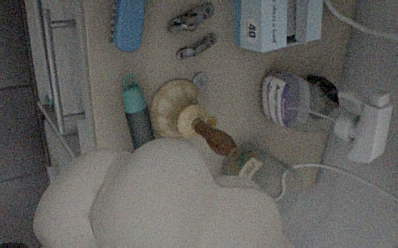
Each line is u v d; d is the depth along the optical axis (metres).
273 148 0.658
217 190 0.069
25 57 1.101
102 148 0.077
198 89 0.529
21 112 1.184
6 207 1.334
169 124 0.510
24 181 1.311
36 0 0.906
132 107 0.467
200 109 0.488
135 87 0.458
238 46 0.524
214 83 0.540
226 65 0.532
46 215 0.071
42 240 0.074
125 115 0.484
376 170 0.638
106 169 0.072
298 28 0.457
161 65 0.492
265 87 0.562
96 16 0.425
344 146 0.686
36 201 1.372
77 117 0.562
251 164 0.574
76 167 0.072
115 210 0.062
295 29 0.489
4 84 1.117
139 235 0.061
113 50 0.455
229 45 0.517
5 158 1.240
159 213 0.060
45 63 1.001
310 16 0.475
